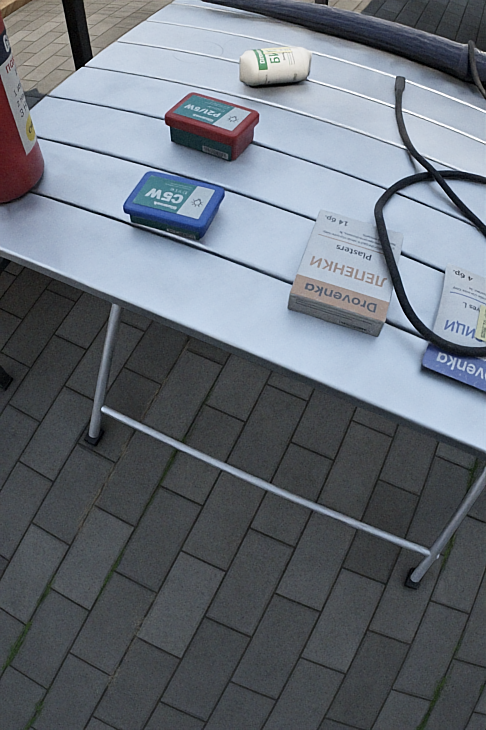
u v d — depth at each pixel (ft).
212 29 2.090
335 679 2.866
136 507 3.380
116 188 1.569
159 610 3.069
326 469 3.522
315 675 2.881
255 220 1.508
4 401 3.702
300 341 1.325
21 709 2.681
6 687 2.746
